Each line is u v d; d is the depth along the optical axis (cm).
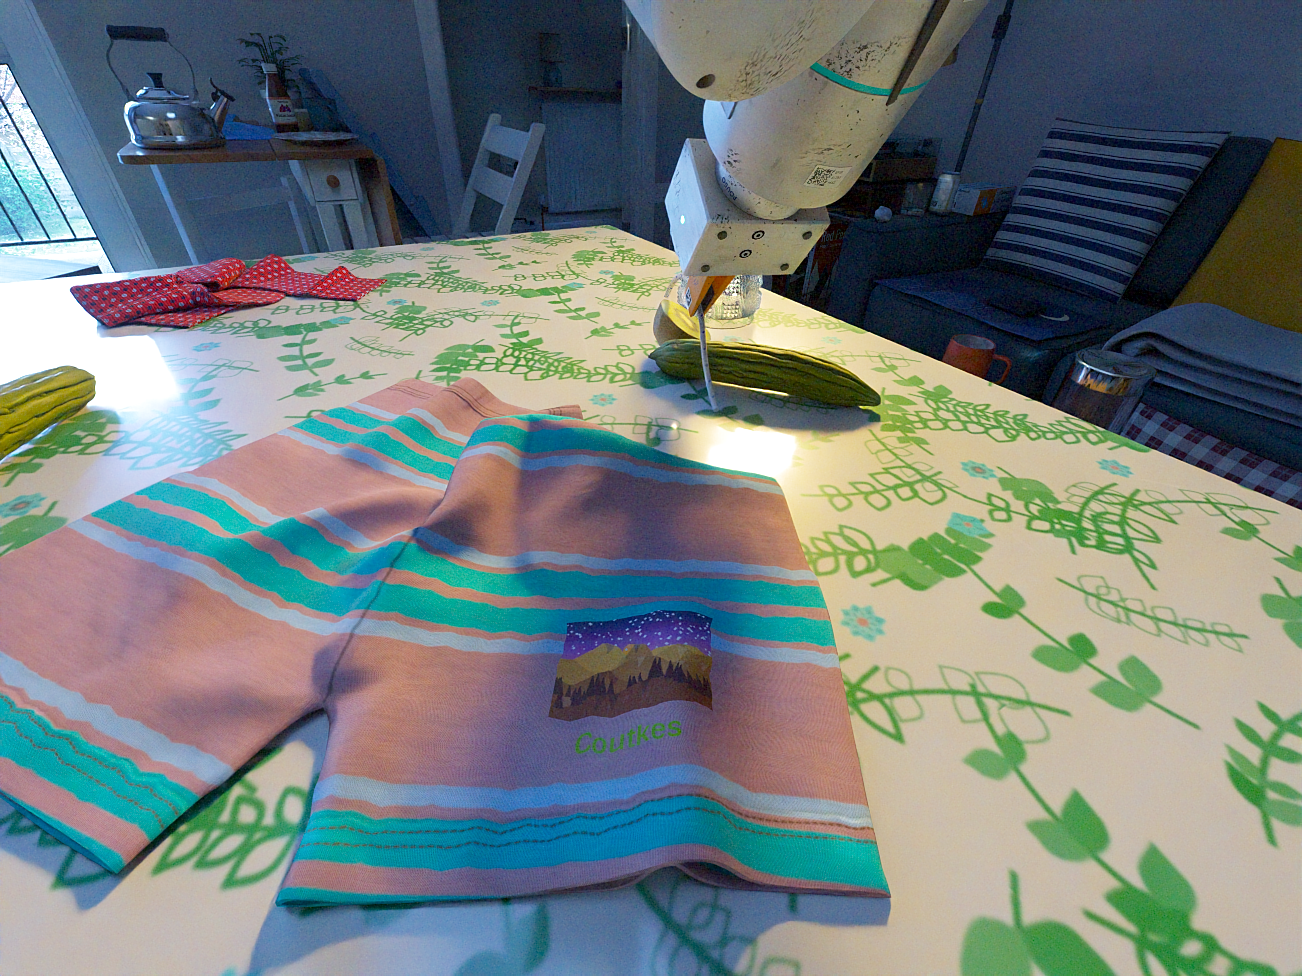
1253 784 21.6
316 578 28.1
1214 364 107.3
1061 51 178.3
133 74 169.7
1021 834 19.9
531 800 19.8
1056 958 17.0
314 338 53.5
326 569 28.5
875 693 24.3
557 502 30.9
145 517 30.7
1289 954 17.3
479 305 62.5
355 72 195.7
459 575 27.8
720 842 17.7
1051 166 159.8
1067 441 42.4
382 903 17.5
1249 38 144.9
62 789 19.5
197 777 20.1
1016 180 199.2
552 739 21.7
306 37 184.9
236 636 25.1
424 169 221.1
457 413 40.8
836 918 17.7
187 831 19.1
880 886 18.1
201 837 18.9
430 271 72.4
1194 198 144.4
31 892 17.5
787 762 21.3
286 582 27.6
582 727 22.1
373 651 23.5
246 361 48.9
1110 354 87.9
